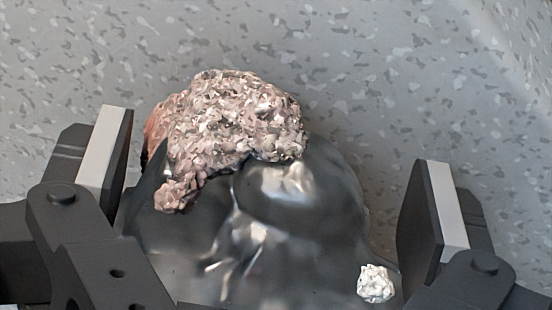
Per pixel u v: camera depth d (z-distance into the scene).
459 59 0.230
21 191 0.293
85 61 0.255
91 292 0.165
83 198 0.197
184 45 0.245
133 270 0.172
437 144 0.248
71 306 0.177
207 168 0.219
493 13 0.227
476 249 0.216
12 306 0.332
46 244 0.184
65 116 0.269
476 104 0.238
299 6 0.230
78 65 0.256
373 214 0.269
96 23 0.246
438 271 0.209
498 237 0.265
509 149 0.245
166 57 0.248
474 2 0.222
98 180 0.205
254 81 0.229
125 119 0.229
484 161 0.249
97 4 0.242
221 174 0.223
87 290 0.166
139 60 0.251
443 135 0.246
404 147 0.251
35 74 0.261
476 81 0.233
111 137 0.221
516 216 0.258
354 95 0.244
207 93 0.225
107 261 0.173
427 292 0.182
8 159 0.285
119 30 0.246
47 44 0.254
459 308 0.180
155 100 0.258
